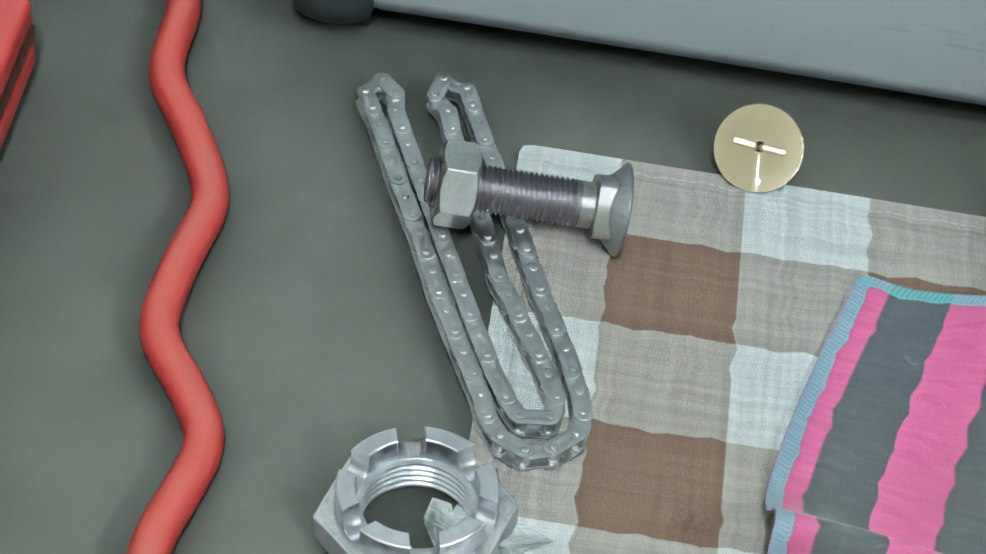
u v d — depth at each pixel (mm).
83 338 702
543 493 678
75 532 654
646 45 788
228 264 728
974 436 702
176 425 683
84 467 669
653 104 797
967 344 724
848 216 768
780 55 783
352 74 793
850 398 712
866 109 806
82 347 700
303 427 687
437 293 717
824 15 770
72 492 663
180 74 769
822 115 802
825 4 767
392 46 804
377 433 664
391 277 731
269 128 771
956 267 757
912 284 749
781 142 770
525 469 680
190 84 782
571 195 731
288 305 719
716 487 685
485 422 684
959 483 692
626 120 790
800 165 784
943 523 682
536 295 721
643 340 722
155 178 751
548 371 698
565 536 668
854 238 761
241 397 693
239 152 762
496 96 792
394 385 702
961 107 812
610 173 770
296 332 712
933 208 776
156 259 727
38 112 766
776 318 733
